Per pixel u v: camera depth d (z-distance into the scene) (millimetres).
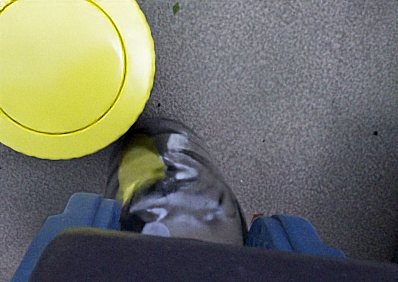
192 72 174
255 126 178
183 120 179
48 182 189
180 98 177
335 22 170
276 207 187
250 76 174
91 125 152
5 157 187
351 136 183
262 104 176
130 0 143
